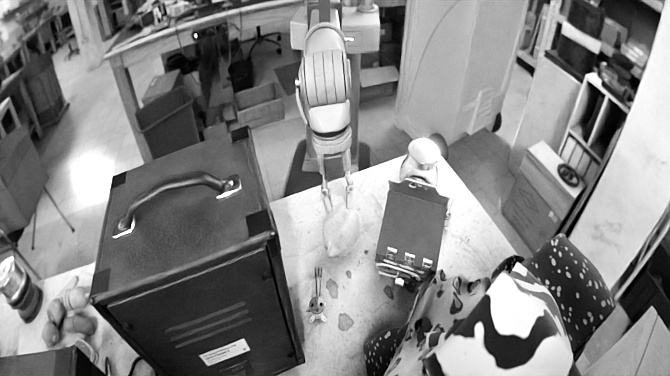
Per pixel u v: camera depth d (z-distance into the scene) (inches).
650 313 9.89
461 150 84.11
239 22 68.23
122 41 58.64
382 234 15.80
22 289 14.03
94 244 58.10
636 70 69.87
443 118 72.80
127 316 8.30
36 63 85.72
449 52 64.52
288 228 24.09
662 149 26.35
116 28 200.41
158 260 8.54
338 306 19.57
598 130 45.67
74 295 16.26
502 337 7.61
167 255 8.71
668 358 7.73
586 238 44.06
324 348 17.57
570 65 53.19
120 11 192.03
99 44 144.94
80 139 90.36
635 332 10.40
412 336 13.29
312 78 15.62
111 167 78.48
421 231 15.43
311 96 16.05
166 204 10.24
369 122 92.99
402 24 125.53
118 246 8.74
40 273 49.13
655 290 35.81
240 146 12.64
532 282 10.84
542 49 114.49
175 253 8.79
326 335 18.16
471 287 13.99
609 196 38.02
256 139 87.00
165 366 10.75
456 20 59.59
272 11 70.50
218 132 82.73
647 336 9.10
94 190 71.15
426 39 69.23
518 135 72.00
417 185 15.93
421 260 14.90
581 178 49.59
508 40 68.54
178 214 9.93
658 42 23.82
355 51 39.72
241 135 13.13
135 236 9.12
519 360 7.09
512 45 71.05
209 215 9.96
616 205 36.64
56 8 202.16
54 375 5.12
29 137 41.14
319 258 22.20
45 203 65.94
